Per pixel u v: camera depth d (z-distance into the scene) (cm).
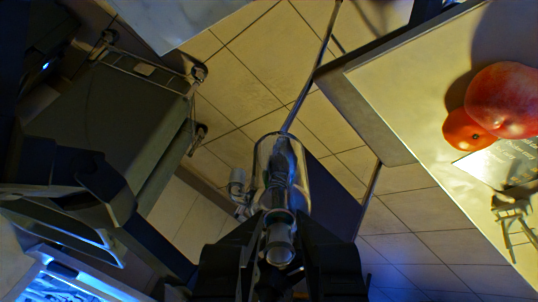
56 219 148.6
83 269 184.7
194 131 201.3
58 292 420.2
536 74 40.6
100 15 174.9
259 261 54.6
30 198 125.9
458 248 223.4
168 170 182.3
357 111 98.6
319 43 143.0
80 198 36.9
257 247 22.5
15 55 32.0
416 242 235.5
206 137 226.2
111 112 152.5
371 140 105.6
